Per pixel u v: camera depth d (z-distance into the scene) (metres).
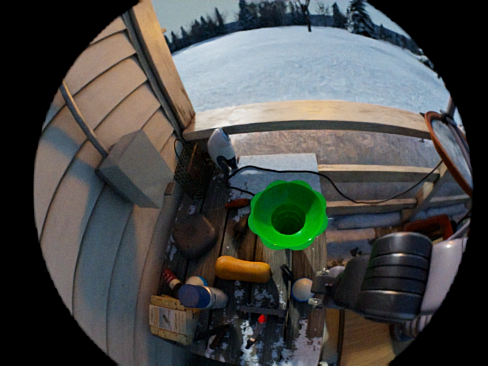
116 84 0.271
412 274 0.061
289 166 0.563
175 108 0.503
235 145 1.146
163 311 0.304
